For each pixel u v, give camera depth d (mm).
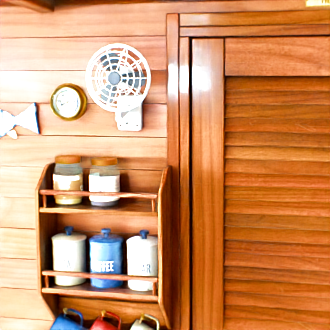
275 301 1836
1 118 1911
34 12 1864
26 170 1929
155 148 1840
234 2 1747
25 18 1872
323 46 1717
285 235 1808
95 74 1698
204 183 1826
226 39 1766
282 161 1796
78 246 1835
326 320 1810
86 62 1851
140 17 1804
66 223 1923
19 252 1966
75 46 1852
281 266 1814
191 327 1904
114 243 1805
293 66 1739
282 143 1773
